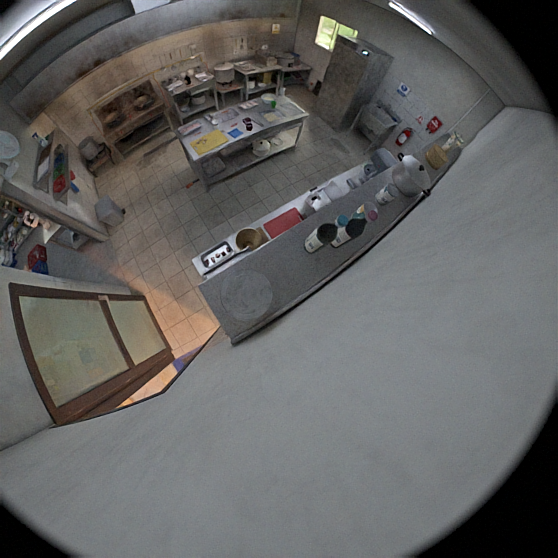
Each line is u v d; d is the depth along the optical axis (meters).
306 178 2.907
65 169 1.661
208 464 0.123
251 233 1.698
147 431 0.246
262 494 0.068
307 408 0.154
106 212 2.345
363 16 0.986
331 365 0.207
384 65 1.501
